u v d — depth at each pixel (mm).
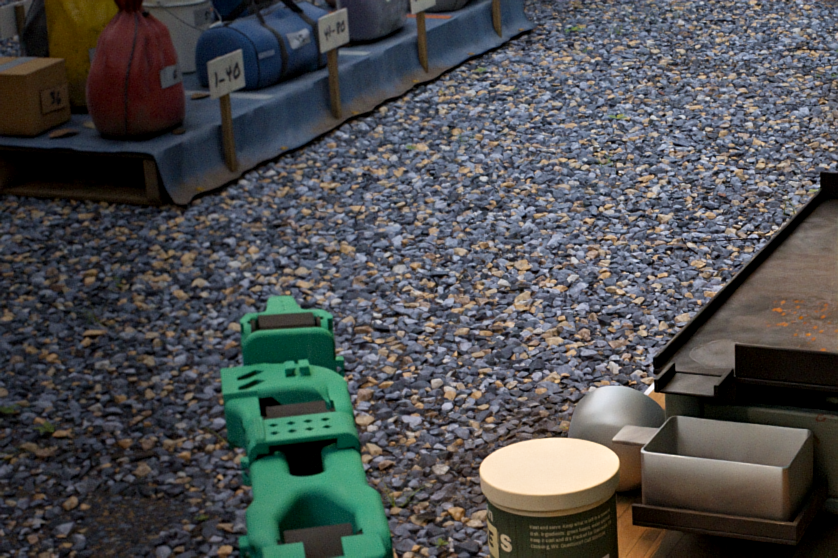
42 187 5082
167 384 3775
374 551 792
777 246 1661
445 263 4469
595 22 7195
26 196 5058
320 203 4948
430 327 4052
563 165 5270
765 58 6580
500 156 5369
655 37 6959
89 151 4952
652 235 4650
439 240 4630
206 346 3930
